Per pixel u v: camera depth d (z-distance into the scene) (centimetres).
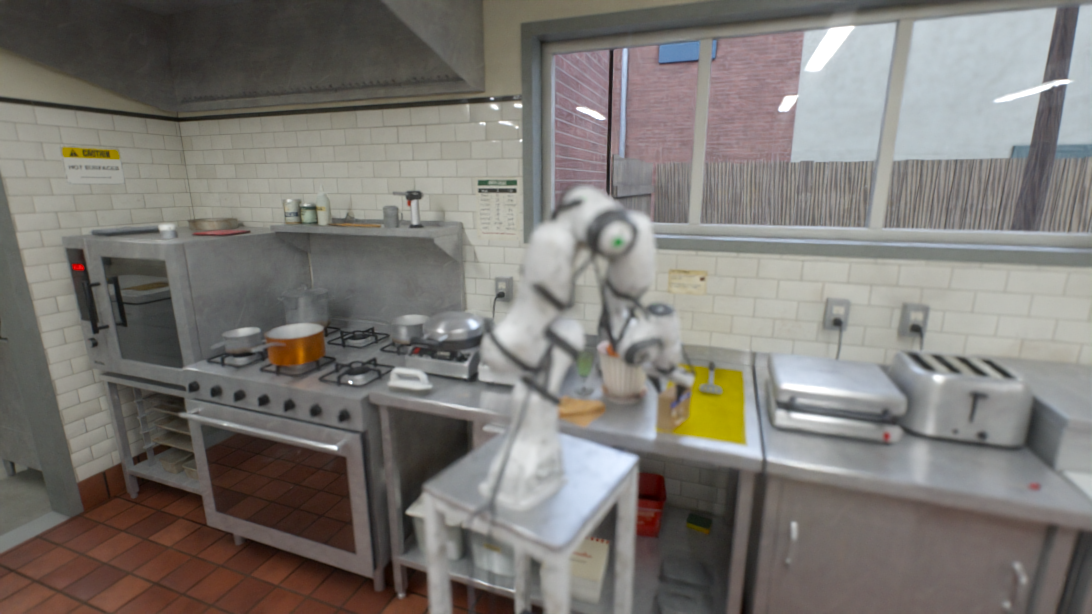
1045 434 130.8
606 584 178.3
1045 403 132.1
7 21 205.3
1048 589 118.0
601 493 114.6
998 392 132.4
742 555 142.8
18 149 216.9
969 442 136.7
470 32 197.4
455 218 231.4
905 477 122.4
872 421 130.4
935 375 137.8
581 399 167.0
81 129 237.3
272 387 186.9
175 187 279.5
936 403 137.8
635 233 97.8
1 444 266.5
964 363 151.5
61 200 232.2
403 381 173.2
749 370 192.6
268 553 221.0
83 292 228.3
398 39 217.0
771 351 195.9
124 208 256.7
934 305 173.8
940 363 152.8
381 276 248.6
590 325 219.8
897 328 179.3
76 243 222.4
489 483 117.0
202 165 279.4
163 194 273.9
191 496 261.4
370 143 238.5
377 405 182.4
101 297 224.6
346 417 174.6
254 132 261.5
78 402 244.5
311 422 185.4
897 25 170.0
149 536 232.0
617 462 127.3
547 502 111.4
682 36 192.0
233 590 200.9
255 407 192.6
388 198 241.7
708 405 162.1
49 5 217.3
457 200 229.1
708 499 218.4
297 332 210.1
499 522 105.5
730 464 134.9
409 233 210.8
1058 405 130.0
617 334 126.5
